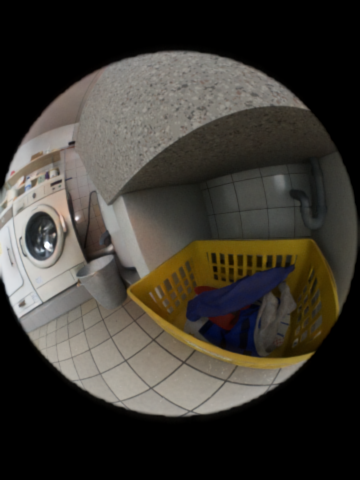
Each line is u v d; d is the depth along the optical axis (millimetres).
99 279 429
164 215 412
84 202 1049
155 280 345
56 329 204
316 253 132
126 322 385
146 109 87
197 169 281
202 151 161
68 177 832
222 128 89
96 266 609
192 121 83
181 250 448
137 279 532
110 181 247
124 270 669
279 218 387
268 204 406
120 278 574
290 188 300
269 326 153
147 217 359
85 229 1072
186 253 461
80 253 627
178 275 417
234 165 292
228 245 402
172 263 403
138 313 439
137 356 215
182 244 478
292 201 313
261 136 96
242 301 210
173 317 371
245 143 130
